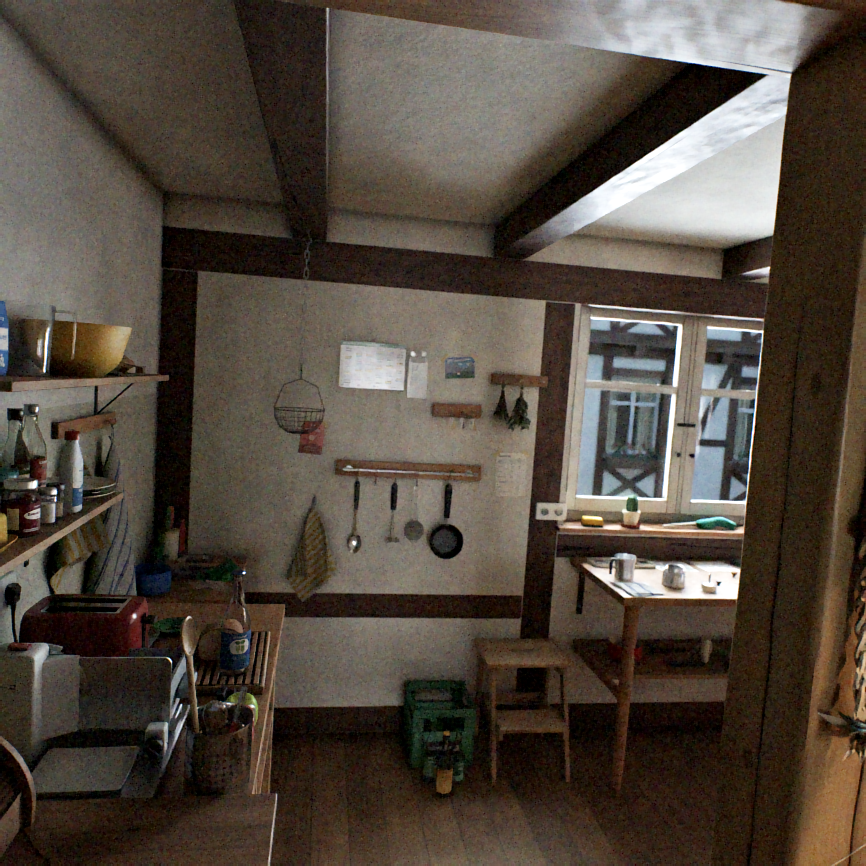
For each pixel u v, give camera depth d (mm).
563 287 3149
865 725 927
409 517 3134
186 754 1167
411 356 3067
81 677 1274
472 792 2780
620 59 1439
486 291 3095
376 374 3045
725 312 3286
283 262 2945
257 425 2990
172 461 2946
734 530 3387
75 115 1850
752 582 1114
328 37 1151
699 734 3373
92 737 1316
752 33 969
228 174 2517
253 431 2990
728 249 3219
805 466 1006
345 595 3118
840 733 957
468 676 3247
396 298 3036
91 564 2119
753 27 953
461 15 971
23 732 1200
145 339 2684
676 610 3388
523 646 3131
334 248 2973
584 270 3158
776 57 1032
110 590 2136
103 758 1245
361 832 2496
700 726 3455
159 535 2857
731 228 2835
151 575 2420
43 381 1250
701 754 3188
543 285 3134
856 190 936
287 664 3105
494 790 2803
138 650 1433
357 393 3046
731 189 2298
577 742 3222
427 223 3028
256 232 2918
